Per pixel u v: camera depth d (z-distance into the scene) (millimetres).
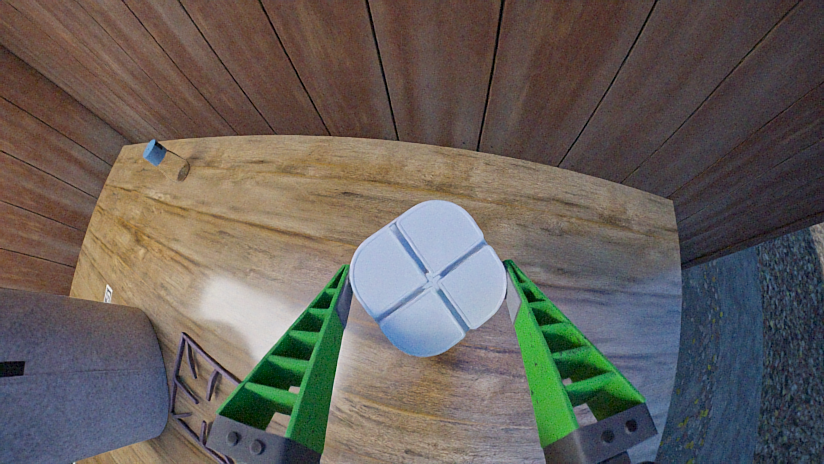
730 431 587
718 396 682
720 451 540
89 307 202
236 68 391
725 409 649
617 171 474
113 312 253
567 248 337
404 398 287
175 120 585
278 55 365
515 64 322
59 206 415
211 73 398
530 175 381
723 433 587
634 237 330
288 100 491
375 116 514
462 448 255
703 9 109
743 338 835
